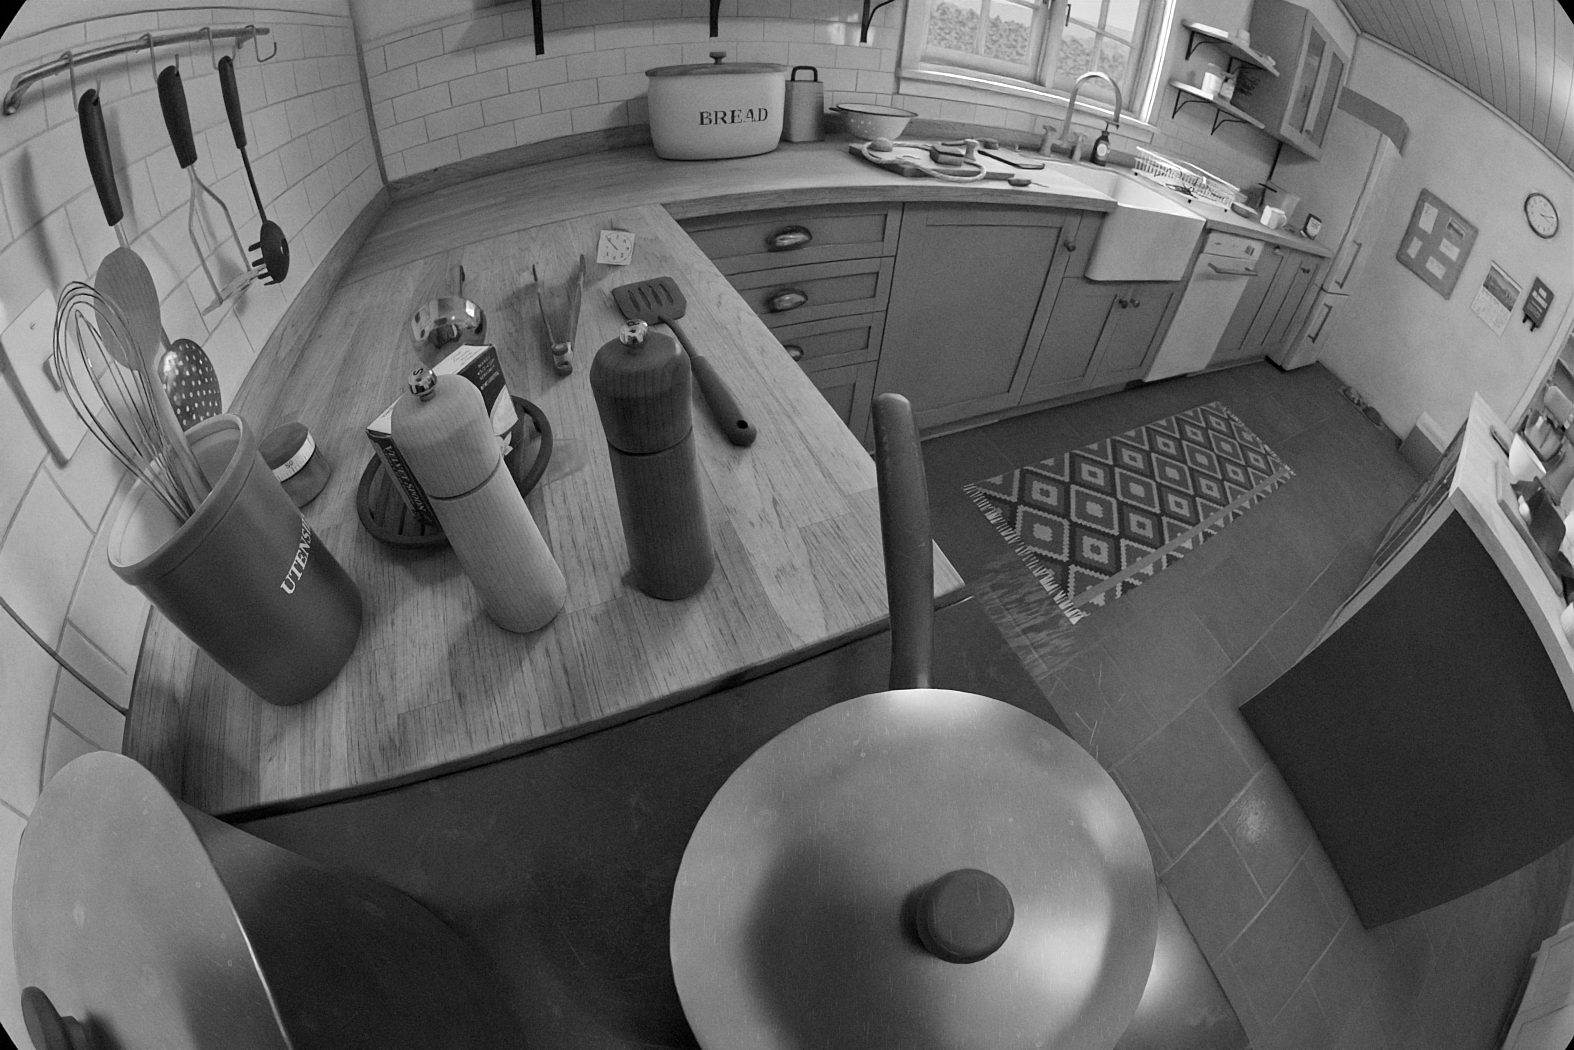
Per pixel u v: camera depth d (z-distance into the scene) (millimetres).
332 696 281
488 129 1039
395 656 307
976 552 1565
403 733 275
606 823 262
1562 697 279
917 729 196
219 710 254
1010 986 130
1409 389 2249
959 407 1718
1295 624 1416
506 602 301
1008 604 1451
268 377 473
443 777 266
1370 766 802
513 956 207
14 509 96
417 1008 119
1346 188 1705
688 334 561
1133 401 2164
